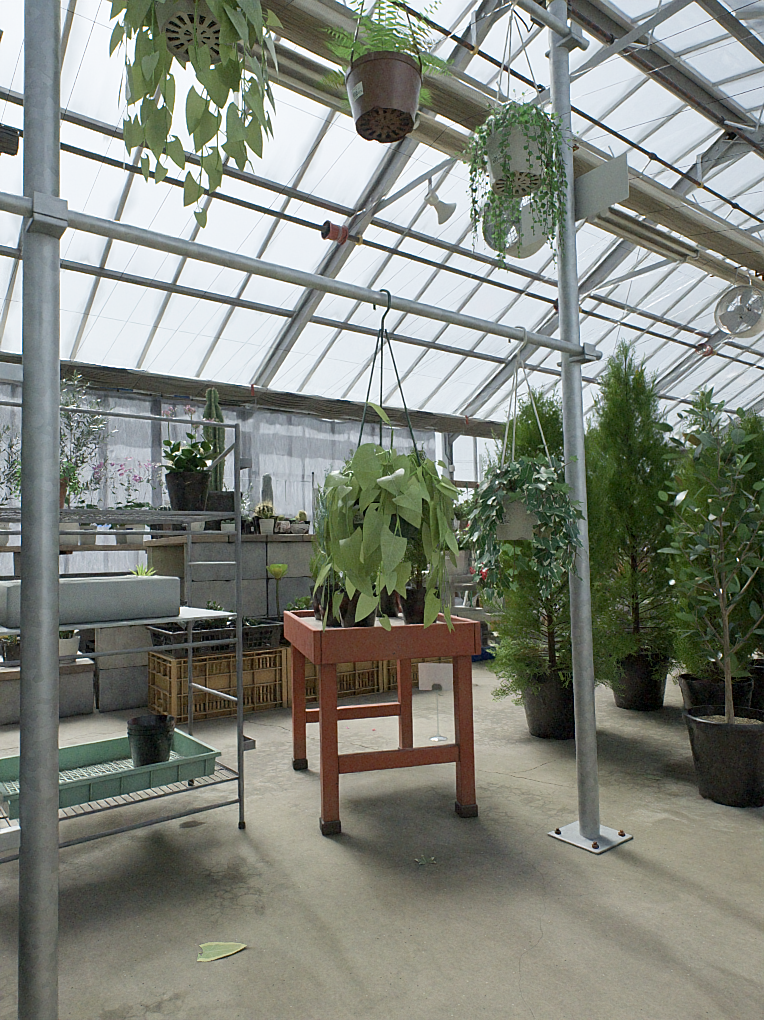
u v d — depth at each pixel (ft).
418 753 5.764
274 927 4.159
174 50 3.699
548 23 5.441
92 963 3.831
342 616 5.936
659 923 4.105
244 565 11.423
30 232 3.115
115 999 3.512
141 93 3.839
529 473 4.646
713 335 30.924
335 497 4.363
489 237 14.638
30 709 2.996
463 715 5.863
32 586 3.026
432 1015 3.335
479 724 8.935
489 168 5.092
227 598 11.253
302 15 10.163
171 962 3.823
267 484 13.947
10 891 4.694
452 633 5.814
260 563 11.570
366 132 4.458
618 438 9.822
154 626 10.298
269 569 11.192
